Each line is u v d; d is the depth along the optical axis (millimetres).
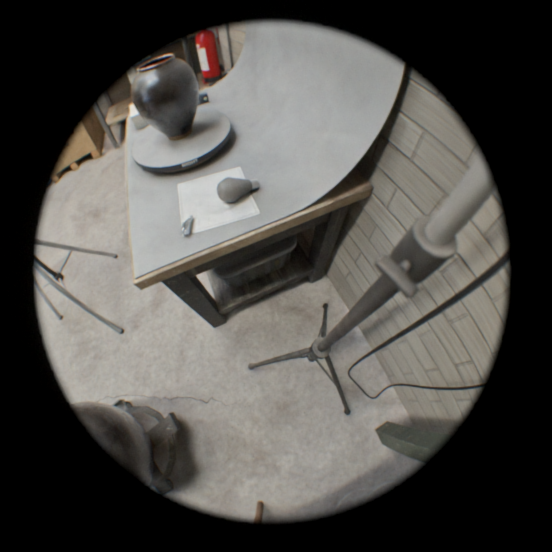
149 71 455
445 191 393
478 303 398
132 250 514
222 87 913
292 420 852
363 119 459
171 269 496
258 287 961
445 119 324
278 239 671
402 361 757
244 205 563
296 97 626
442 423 610
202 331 1040
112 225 1394
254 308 1083
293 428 837
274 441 817
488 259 348
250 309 1082
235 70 899
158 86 473
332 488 721
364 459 764
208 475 760
